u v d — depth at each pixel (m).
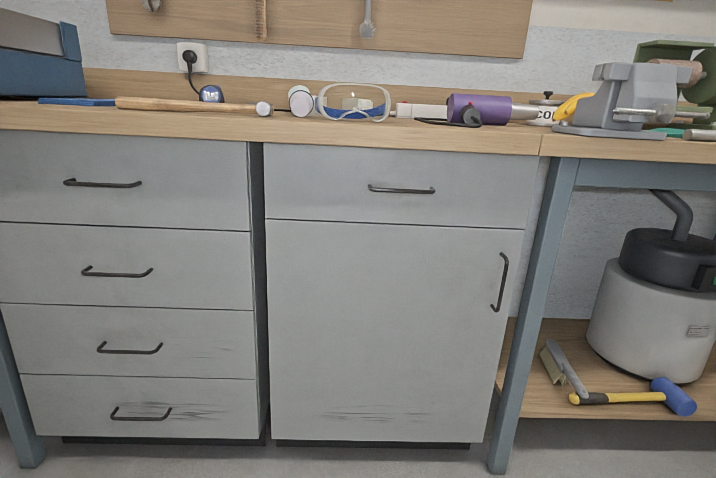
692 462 1.125
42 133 0.740
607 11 1.225
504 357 1.259
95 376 0.925
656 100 0.652
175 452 1.068
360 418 0.988
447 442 1.115
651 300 1.108
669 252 1.082
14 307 0.859
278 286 0.860
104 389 0.937
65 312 0.866
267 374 1.086
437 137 0.714
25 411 0.961
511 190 0.802
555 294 1.555
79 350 0.900
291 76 1.262
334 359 0.927
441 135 0.713
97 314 0.870
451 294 0.878
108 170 0.766
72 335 0.886
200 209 0.797
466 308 0.891
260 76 1.260
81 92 1.133
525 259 1.501
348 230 0.821
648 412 1.056
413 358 0.933
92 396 0.943
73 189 0.777
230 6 1.176
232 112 0.804
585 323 1.492
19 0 1.171
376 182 0.789
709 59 1.075
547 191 0.819
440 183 0.793
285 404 0.967
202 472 1.016
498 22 1.211
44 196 0.780
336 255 0.839
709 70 1.073
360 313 0.888
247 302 0.871
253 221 0.842
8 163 0.756
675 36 1.255
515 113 1.006
